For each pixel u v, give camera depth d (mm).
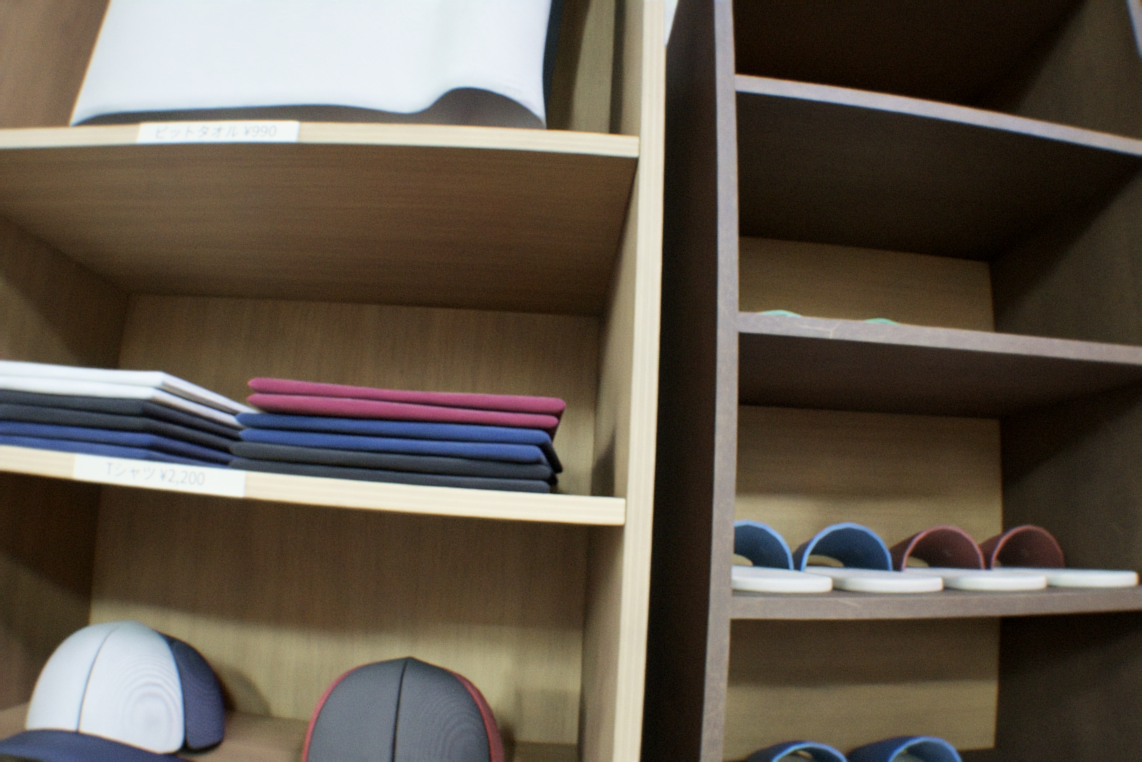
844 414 823
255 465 466
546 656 764
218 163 491
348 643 758
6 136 458
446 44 590
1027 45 762
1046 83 734
